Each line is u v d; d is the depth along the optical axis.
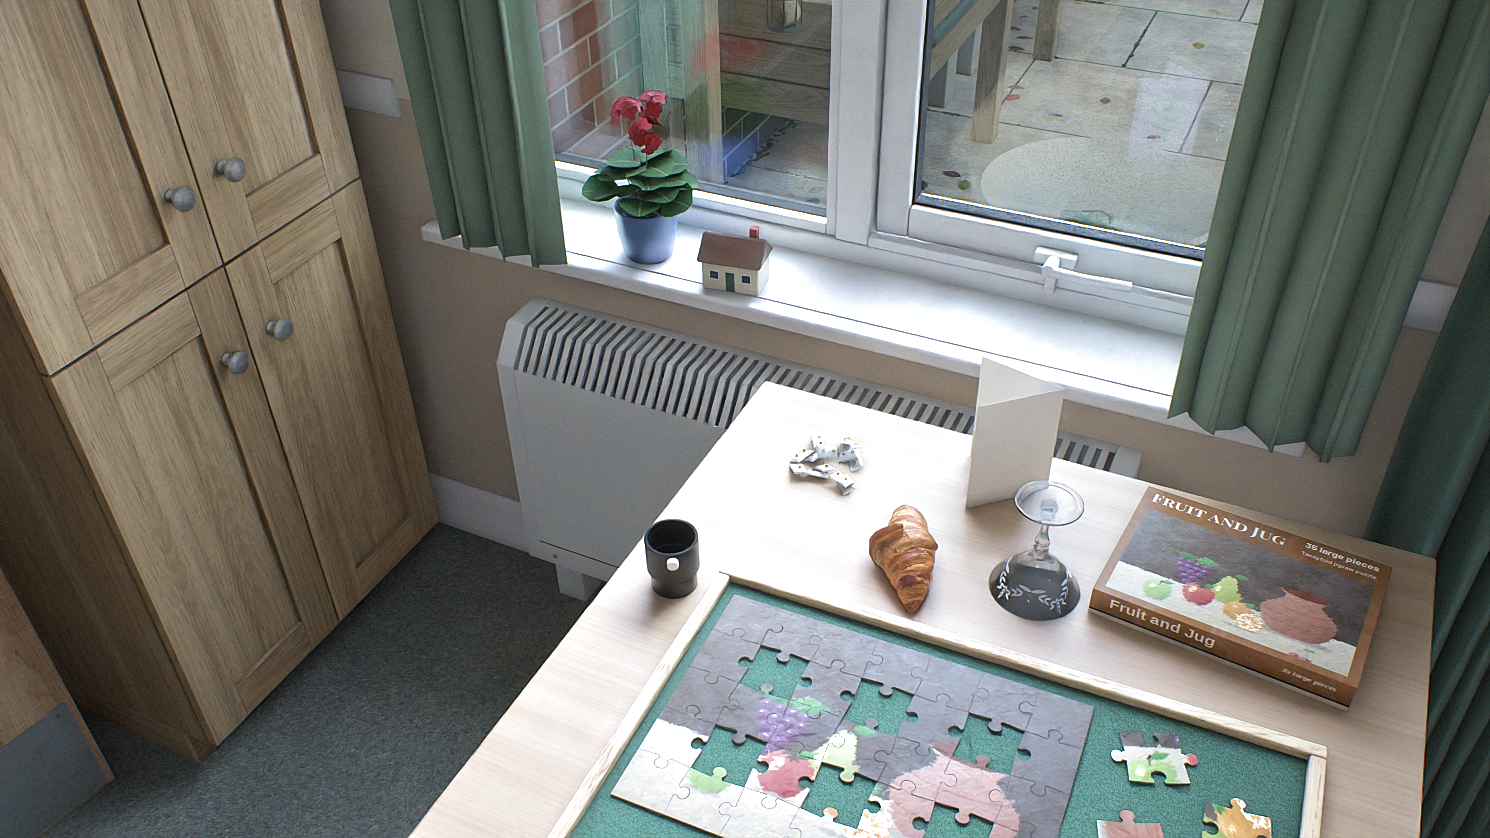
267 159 1.797
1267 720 1.202
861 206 1.864
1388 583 1.343
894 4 1.682
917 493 1.472
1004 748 1.171
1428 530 1.472
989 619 1.312
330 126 1.884
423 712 2.161
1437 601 1.535
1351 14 1.233
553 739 1.200
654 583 1.343
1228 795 1.126
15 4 1.400
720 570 1.350
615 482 2.046
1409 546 1.507
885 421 1.582
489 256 2.010
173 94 1.612
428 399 2.352
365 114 1.996
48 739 1.917
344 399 2.089
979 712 1.201
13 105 1.428
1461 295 1.367
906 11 1.680
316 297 1.964
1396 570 1.358
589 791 1.129
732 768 1.159
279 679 2.111
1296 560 1.323
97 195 1.558
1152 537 1.355
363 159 2.057
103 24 1.496
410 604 2.365
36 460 1.700
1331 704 1.214
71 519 1.759
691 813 1.118
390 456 2.246
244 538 1.956
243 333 1.831
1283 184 1.343
